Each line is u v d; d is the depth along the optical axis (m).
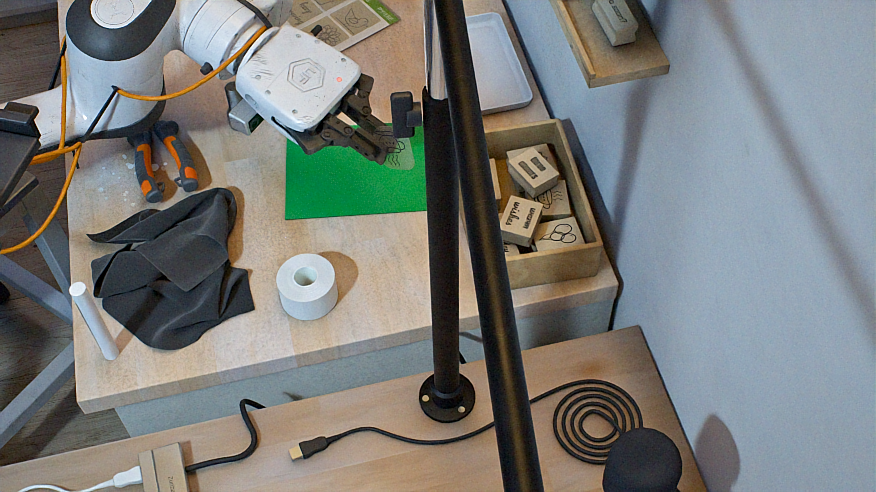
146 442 1.102
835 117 0.678
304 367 1.182
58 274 1.668
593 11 0.968
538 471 0.426
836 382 0.750
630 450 0.881
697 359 1.021
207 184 1.289
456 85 0.548
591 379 1.132
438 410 1.110
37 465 1.089
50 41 2.537
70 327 2.067
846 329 0.720
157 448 1.079
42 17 2.564
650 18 0.960
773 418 0.872
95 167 1.308
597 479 1.070
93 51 1.043
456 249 0.896
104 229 1.252
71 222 1.259
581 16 0.972
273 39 1.112
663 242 1.049
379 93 1.373
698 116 0.897
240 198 1.276
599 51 0.945
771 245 0.809
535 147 1.276
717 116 0.859
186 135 1.336
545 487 1.066
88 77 1.078
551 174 1.220
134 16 1.051
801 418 0.819
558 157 1.277
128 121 1.146
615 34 0.933
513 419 0.436
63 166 2.307
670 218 1.015
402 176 1.289
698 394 1.039
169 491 1.052
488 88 1.373
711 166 0.892
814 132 0.709
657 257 1.076
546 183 1.218
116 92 1.087
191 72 1.401
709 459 1.046
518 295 1.188
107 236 1.242
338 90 1.101
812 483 0.823
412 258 1.220
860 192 0.667
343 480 1.074
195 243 1.208
